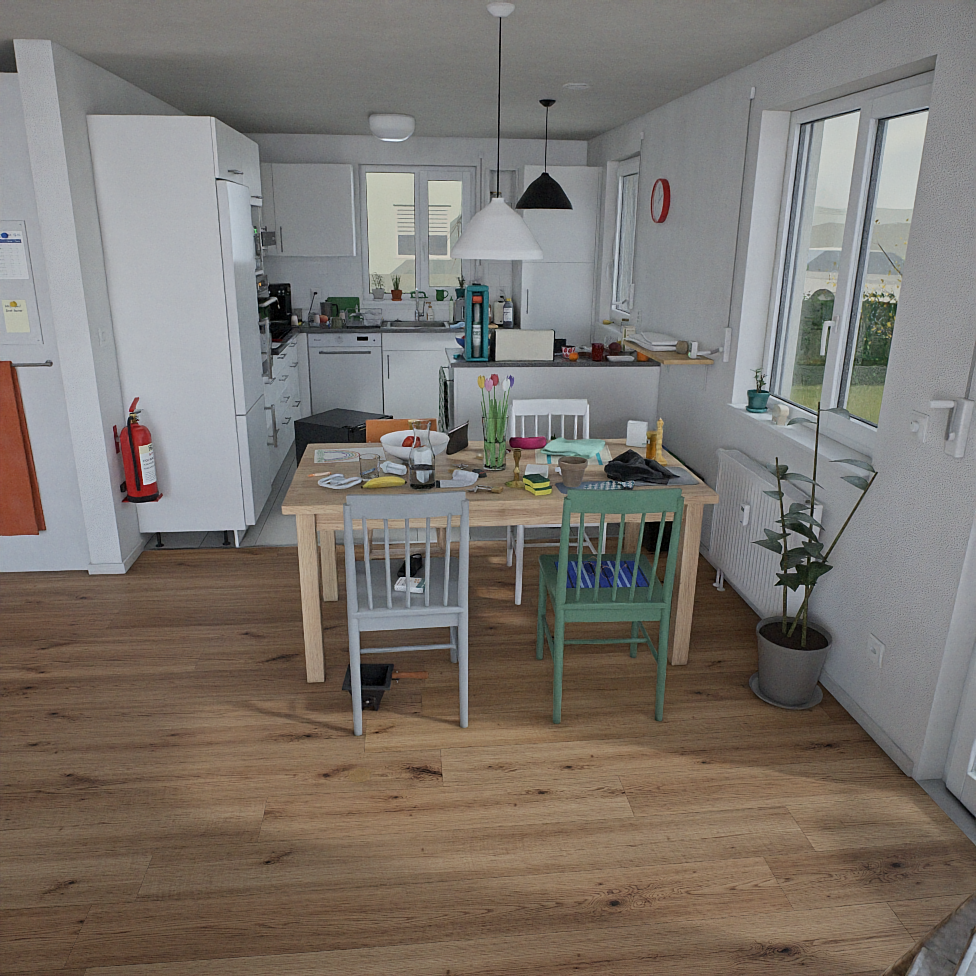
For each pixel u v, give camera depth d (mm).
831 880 2100
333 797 2396
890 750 2598
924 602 2435
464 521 2500
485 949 1889
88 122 3567
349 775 2493
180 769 2509
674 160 4561
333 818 2310
